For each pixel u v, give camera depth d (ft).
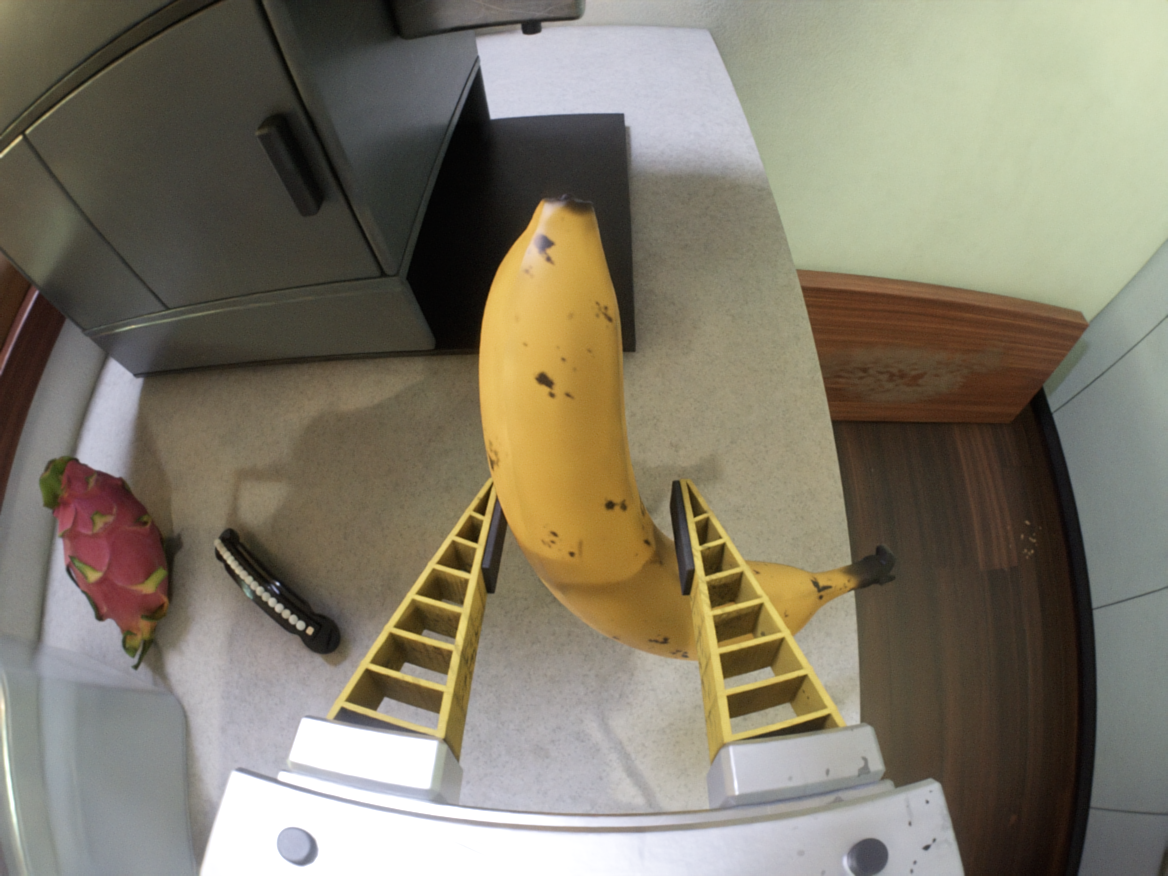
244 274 0.751
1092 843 1.939
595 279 0.327
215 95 0.429
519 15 0.625
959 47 1.505
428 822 0.184
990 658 3.287
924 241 2.753
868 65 1.748
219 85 0.418
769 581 0.510
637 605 0.420
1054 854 2.313
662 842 0.179
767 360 1.024
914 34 1.525
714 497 0.913
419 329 0.934
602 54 1.595
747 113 2.123
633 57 1.579
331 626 0.790
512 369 0.327
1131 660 2.347
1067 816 2.468
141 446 0.997
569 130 1.297
